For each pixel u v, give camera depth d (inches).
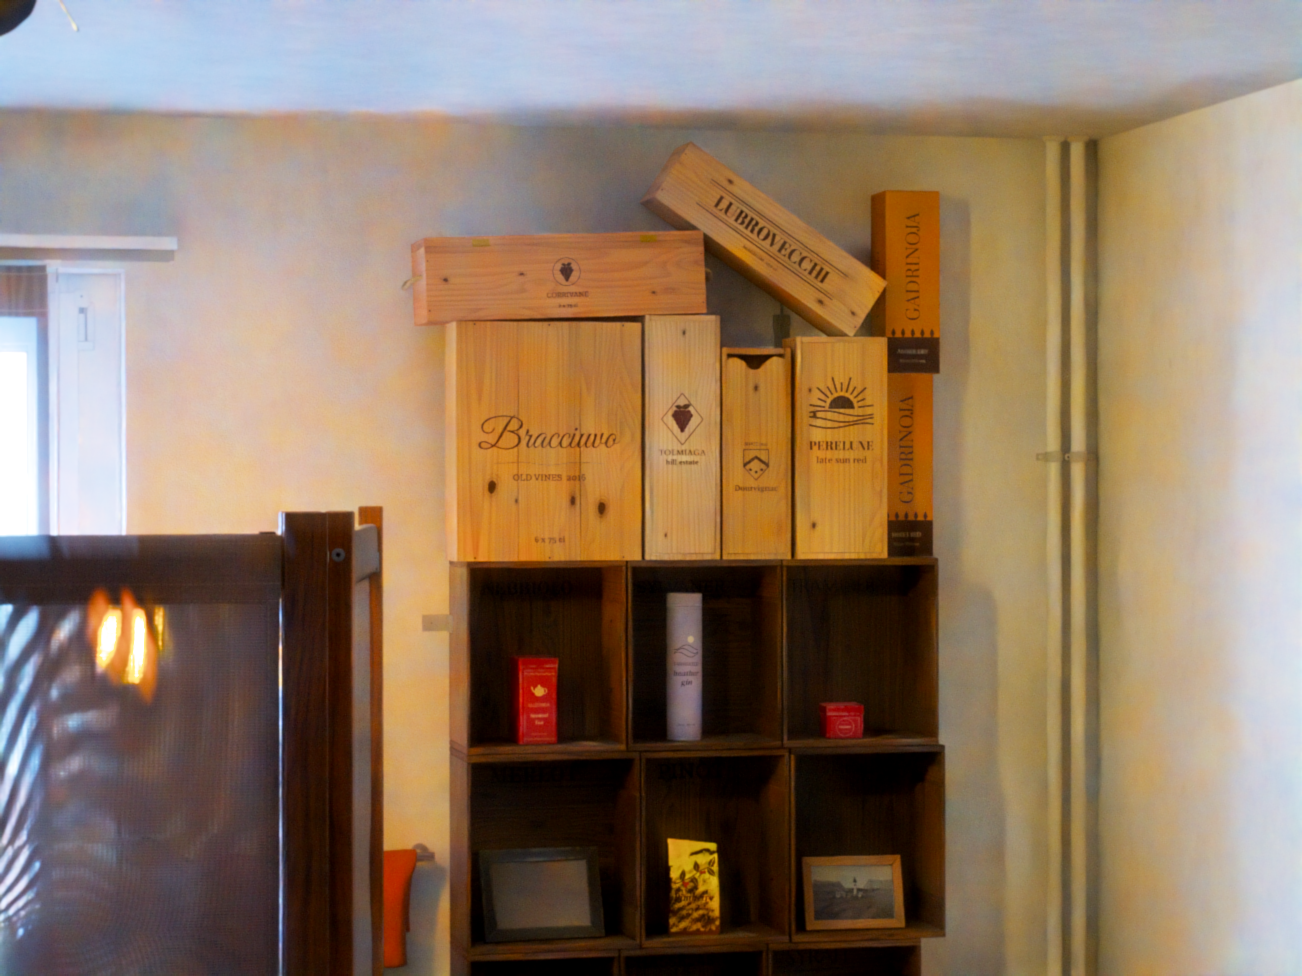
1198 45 171.03
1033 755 217.67
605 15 159.72
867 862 209.30
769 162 213.16
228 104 197.18
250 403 204.98
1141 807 210.55
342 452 206.40
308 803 119.26
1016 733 217.38
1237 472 194.58
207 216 204.31
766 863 210.29
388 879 204.58
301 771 119.22
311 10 157.89
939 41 169.34
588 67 179.78
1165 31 165.68
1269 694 189.86
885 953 214.28
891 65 179.09
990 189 216.87
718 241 204.22
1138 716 211.06
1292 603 186.55
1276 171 188.71
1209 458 198.95
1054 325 215.78
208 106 198.21
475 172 208.44
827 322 206.70
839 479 206.19
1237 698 194.64
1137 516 211.18
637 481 202.81
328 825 123.56
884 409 206.67
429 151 207.71
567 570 209.06
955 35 167.06
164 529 203.70
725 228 204.33
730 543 204.67
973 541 216.62
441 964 208.00
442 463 207.95
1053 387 215.79
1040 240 217.73
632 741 202.79
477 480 200.36
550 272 201.34
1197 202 200.81
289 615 119.14
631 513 202.72
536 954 201.43
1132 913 212.21
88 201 202.53
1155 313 207.92
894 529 210.91
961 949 216.47
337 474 206.32
